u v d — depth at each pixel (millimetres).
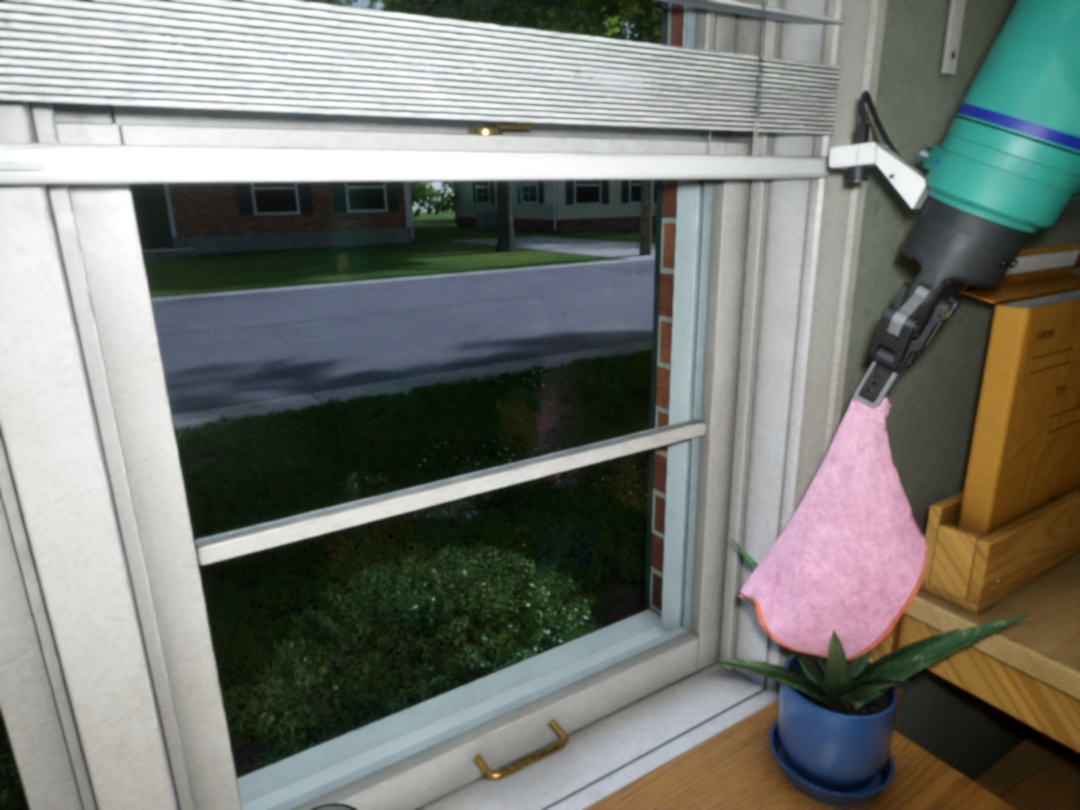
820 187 740
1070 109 452
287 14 429
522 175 524
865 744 667
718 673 963
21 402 439
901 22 764
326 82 437
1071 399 835
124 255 494
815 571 646
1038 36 454
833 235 768
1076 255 889
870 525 620
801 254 768
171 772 580
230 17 402
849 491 625
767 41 744
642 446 817
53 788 553
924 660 680
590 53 537
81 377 454
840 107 727
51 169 375
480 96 493
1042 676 725
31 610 516
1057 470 863
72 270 462
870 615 640
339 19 436
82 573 481
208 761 617
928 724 1245
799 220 762
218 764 623
